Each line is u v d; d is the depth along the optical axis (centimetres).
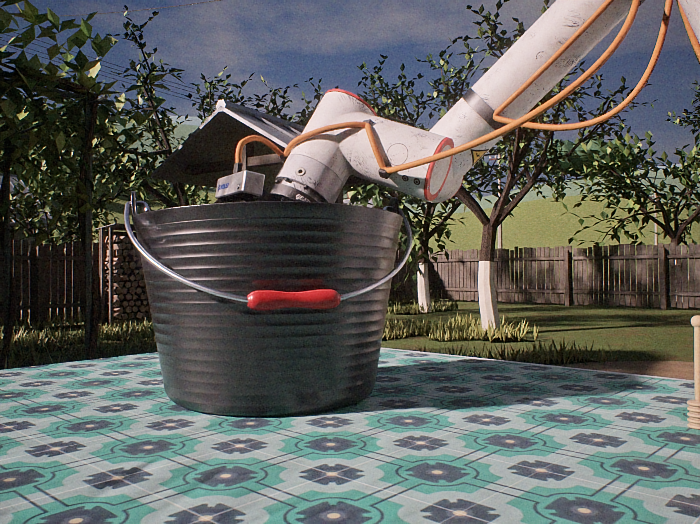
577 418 65.8
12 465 51.3
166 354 70.8
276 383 66.1
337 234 66.2
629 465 50.1
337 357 68.5
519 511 40.8
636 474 47.9
